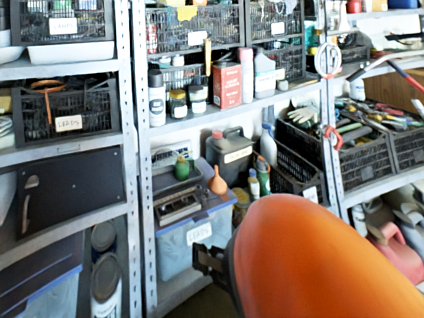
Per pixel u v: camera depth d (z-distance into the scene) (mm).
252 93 921
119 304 702
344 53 1248
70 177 646
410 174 1202
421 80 1447
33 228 608
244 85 878
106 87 711
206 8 936
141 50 727
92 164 669
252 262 182
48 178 625
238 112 846
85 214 655
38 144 633
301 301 148
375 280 153
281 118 1387
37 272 661
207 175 968
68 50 670
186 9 872
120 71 702
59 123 658
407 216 1087
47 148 621
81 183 655
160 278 762
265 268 168
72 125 671
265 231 179
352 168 1091
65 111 666
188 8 876
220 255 314
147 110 725
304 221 171
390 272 165
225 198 843
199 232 795
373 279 153
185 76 959
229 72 847
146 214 707
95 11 721
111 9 737
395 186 1152
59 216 630
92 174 667
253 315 179
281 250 164
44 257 690
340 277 149
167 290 737
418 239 1053
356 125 1252
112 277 711
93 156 672
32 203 609
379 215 1345
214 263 310
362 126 1256
